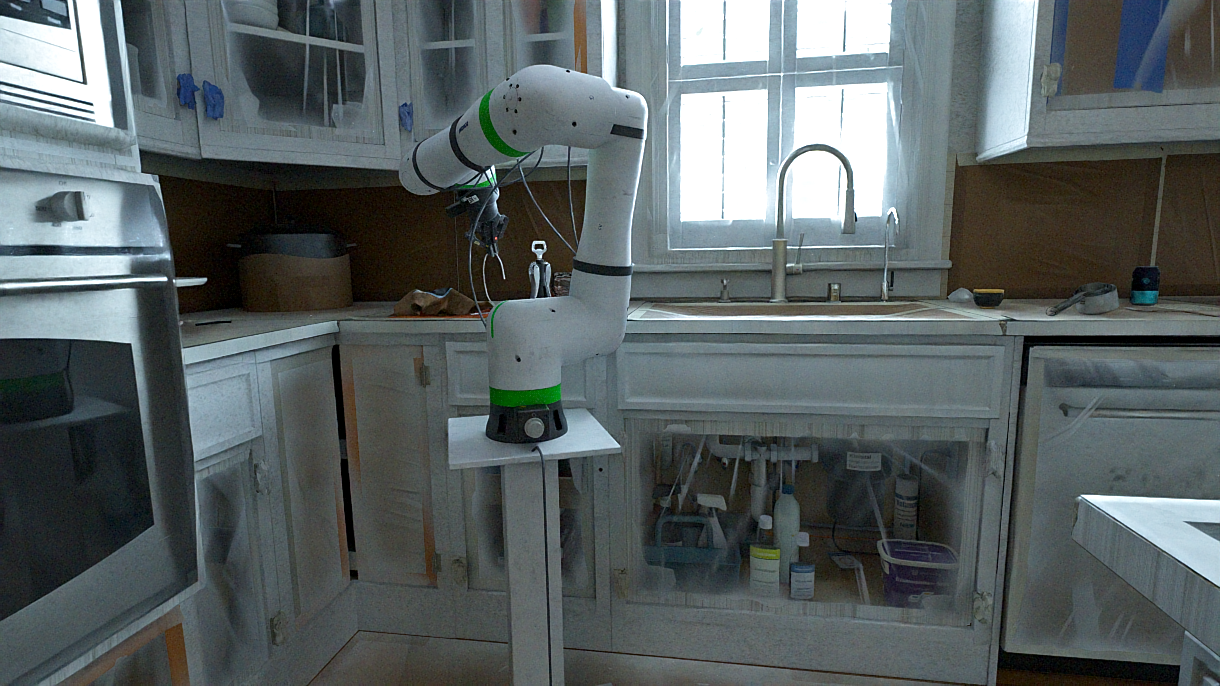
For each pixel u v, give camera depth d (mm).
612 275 1193
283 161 1683
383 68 1807
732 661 1633
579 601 1676
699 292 2096
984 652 1522
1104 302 1436
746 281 2066
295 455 1541
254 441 1387
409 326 1607
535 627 1189
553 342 1121
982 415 1419
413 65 1836
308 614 1595
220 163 2023
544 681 1209
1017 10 1648
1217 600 292
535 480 1149
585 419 1261
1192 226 1840
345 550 1755
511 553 1157
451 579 1730
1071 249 1882
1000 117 1741
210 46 1562
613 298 1208
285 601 1492
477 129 1086
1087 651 1456
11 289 767
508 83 1015
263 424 1414
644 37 2001
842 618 1573
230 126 1614
